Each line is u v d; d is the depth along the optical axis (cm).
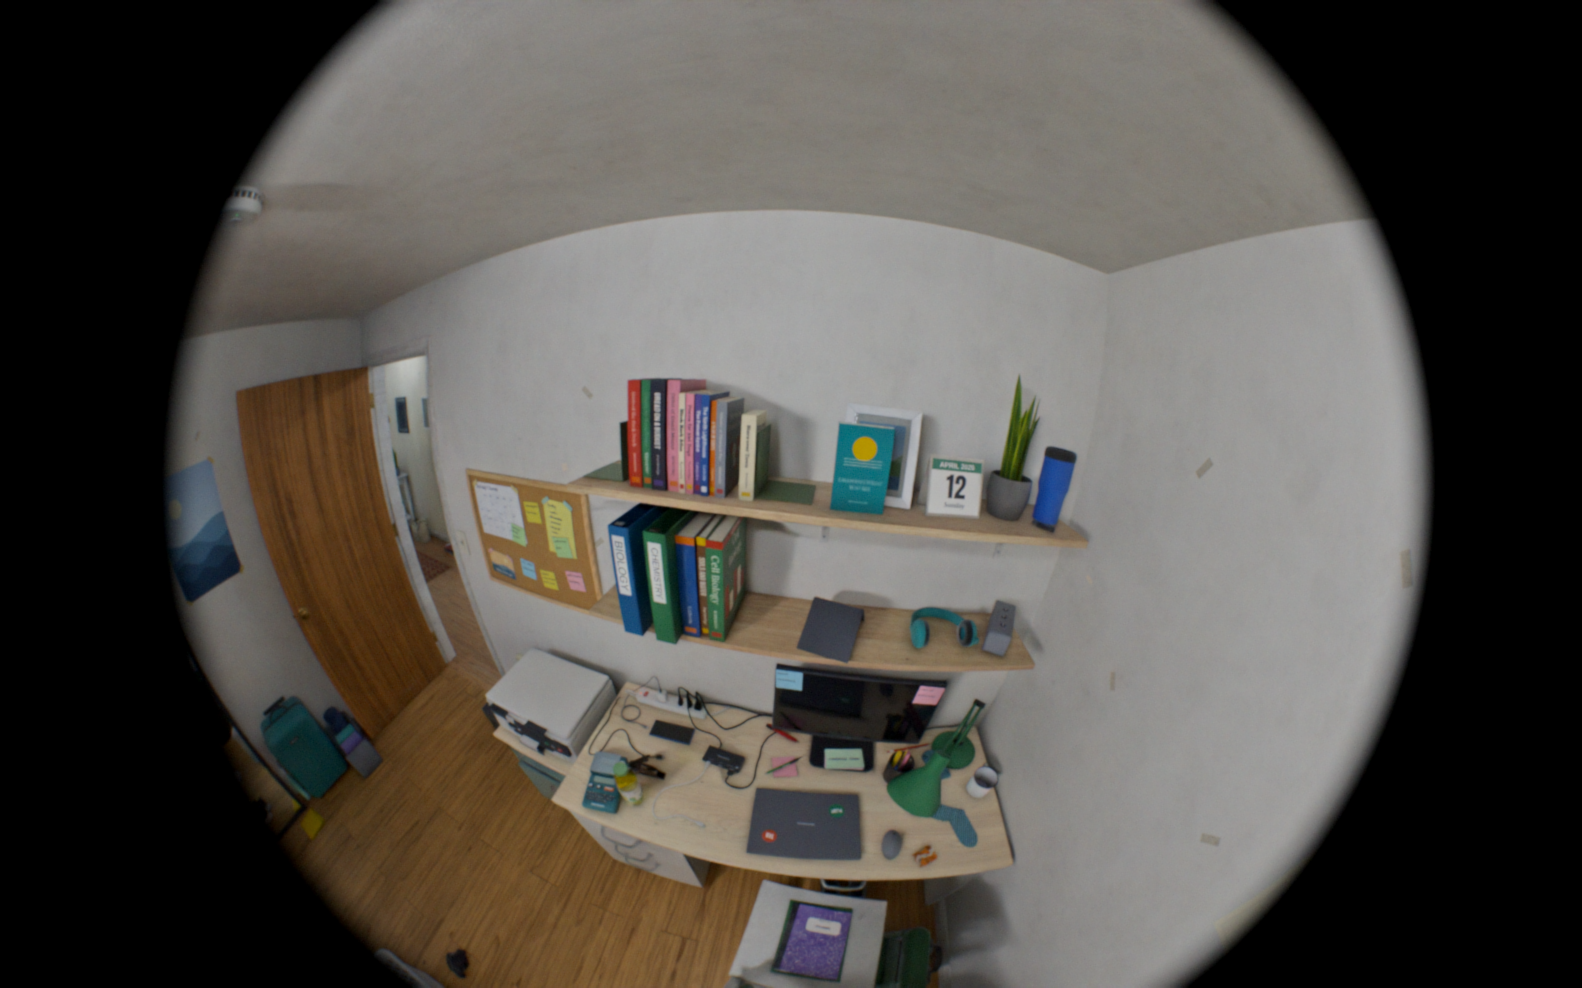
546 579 113.4
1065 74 16.6
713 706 119.1
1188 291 40.4
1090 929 21.2
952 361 80.1
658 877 89.5
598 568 109.5
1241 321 28.7
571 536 105.6
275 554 48.2
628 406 71.3
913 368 81.8
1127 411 64.8
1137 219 37.7
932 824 75.1
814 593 102.1
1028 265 70.2
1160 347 51.8
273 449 48.2
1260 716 17.3
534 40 13.6
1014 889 51.1
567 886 71.6
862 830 75.1
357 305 75.9
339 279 46.3
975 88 24.7
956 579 96.2
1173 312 46.0
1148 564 54.2
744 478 73.4
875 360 82.4
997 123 30.2
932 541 93.7
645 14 15.1
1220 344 34.8
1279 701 14.9
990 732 103.7
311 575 69.3
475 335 90.7
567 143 37.0
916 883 92.8
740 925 74.2
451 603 219.7
